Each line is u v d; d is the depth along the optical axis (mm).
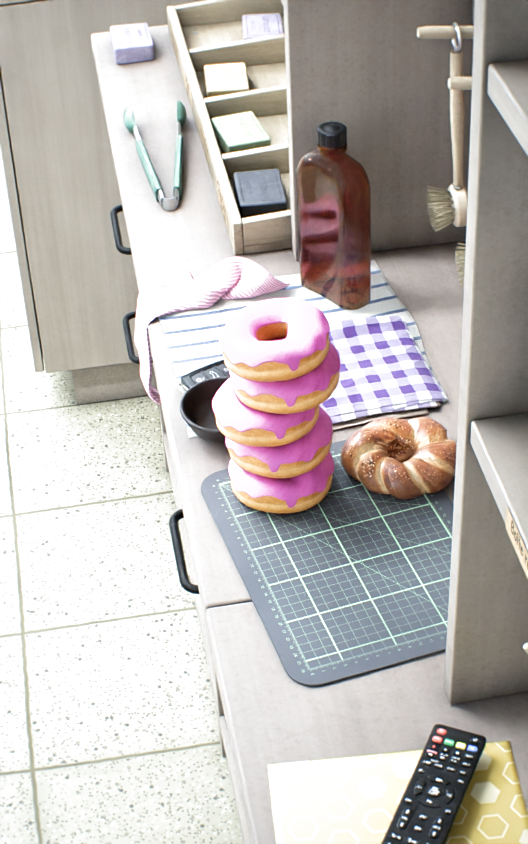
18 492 2894
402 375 1660
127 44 2284
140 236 1914
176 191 1961
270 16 2314
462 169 1696
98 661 2557
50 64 2615
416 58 1715
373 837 1211
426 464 1508
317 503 1506
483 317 1067
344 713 1314
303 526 1492
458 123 1653
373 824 1221
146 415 3059
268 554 1464
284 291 1806
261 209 1893
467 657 1281
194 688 2504
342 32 1680
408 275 1826
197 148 2082
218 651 1374
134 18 2591
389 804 1236
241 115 2069
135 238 1911
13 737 2435
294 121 1738
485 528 1192
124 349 3005
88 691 2506
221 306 1788
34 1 2544
